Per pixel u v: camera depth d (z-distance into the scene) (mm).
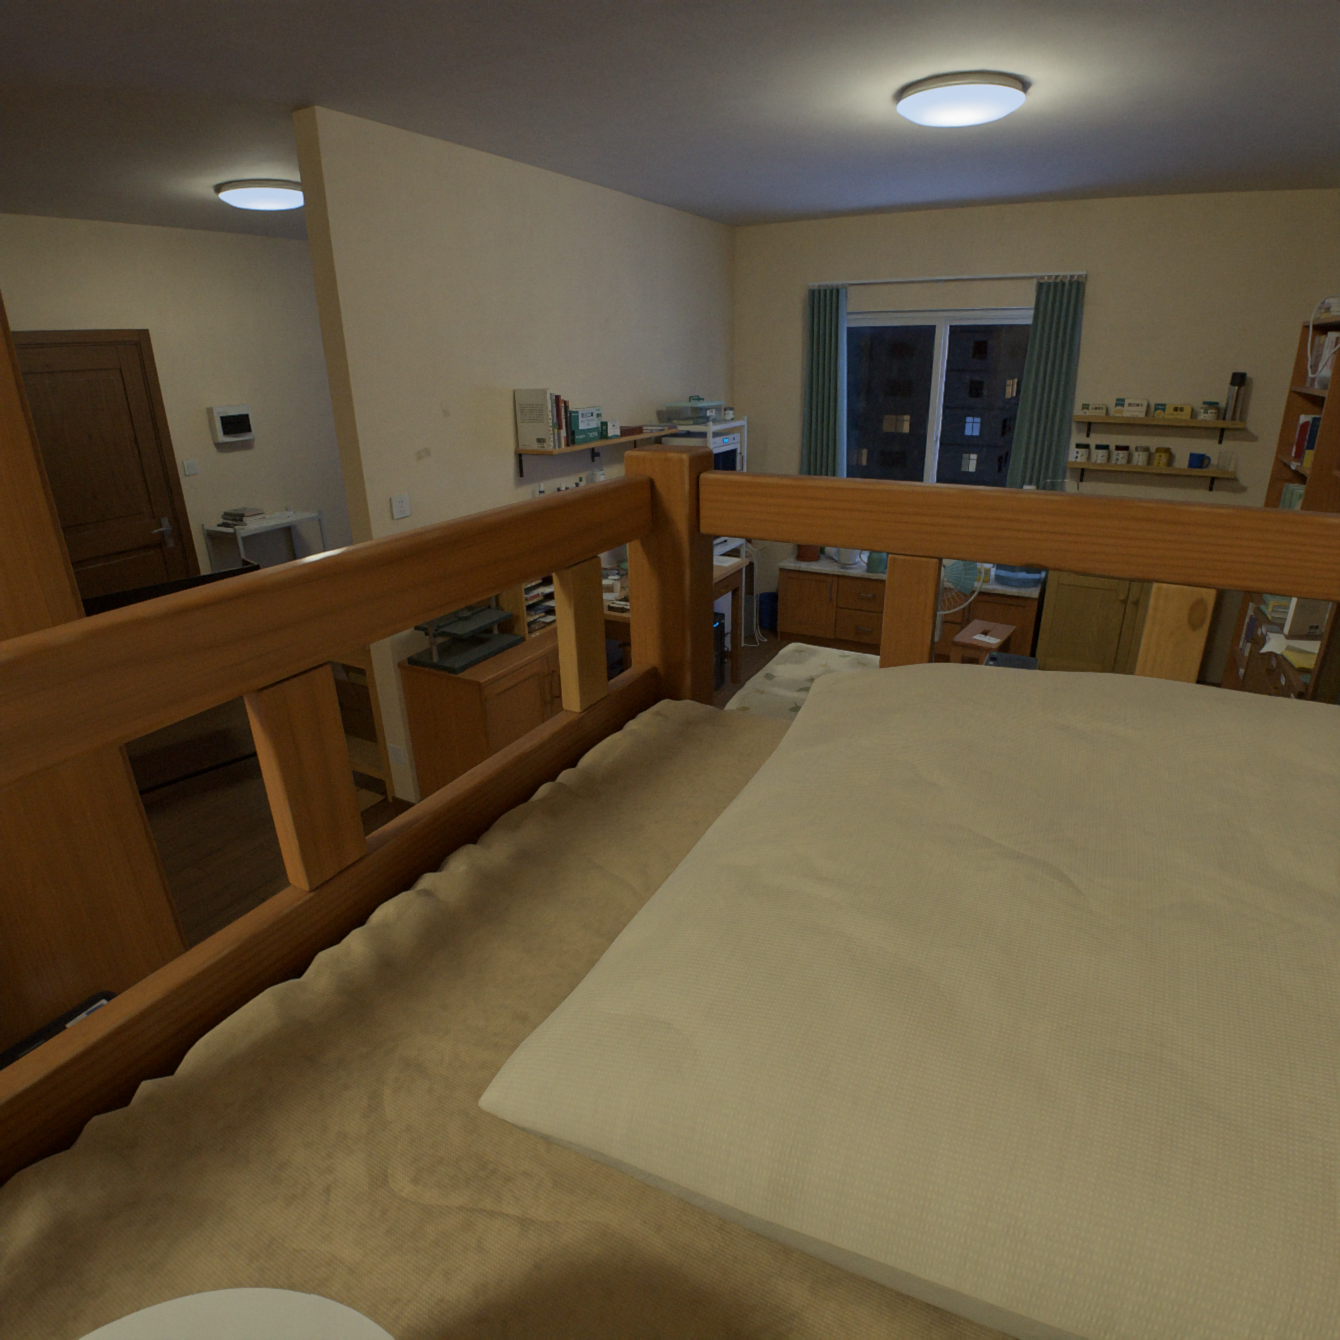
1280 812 315
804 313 4978
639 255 4108
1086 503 576
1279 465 3513
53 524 1778
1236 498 4163
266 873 2982
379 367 2783
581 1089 273
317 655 435
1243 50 1955
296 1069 368
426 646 3225
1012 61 2124
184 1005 395
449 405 3114
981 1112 227
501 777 604
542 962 430
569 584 648
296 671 426
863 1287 269
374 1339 192
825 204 4269
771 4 1781
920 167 3409
